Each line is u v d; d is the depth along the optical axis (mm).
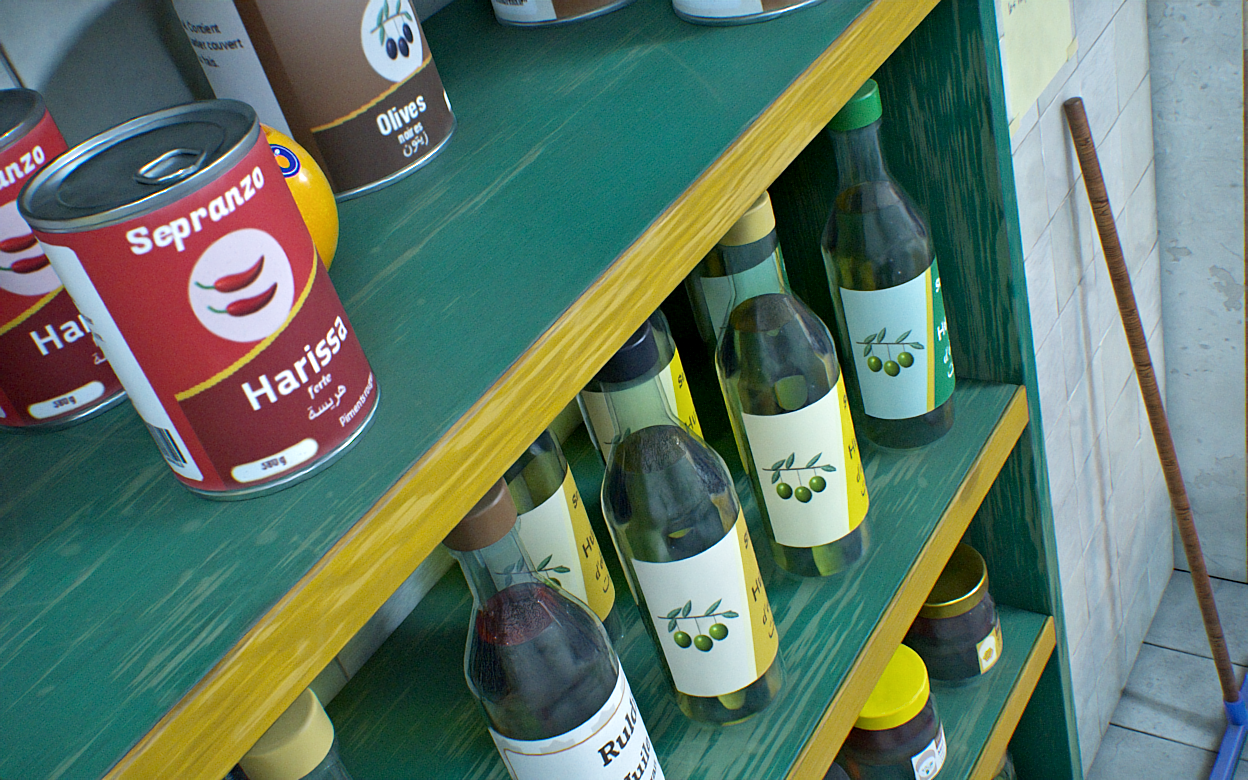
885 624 770
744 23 679
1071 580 2085
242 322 420
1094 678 2268
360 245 588
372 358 507
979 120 802
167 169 413
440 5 833
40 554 458
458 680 819
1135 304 1886
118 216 391
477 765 761
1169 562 2595
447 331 508
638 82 655
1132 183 2060
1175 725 2353
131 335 417
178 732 377
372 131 617
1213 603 2143
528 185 593
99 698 390
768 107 597
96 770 366
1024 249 1718
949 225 860
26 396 514
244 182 410
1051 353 1858
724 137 582
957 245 866
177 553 438
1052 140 1747
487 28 776
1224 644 2184
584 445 978
